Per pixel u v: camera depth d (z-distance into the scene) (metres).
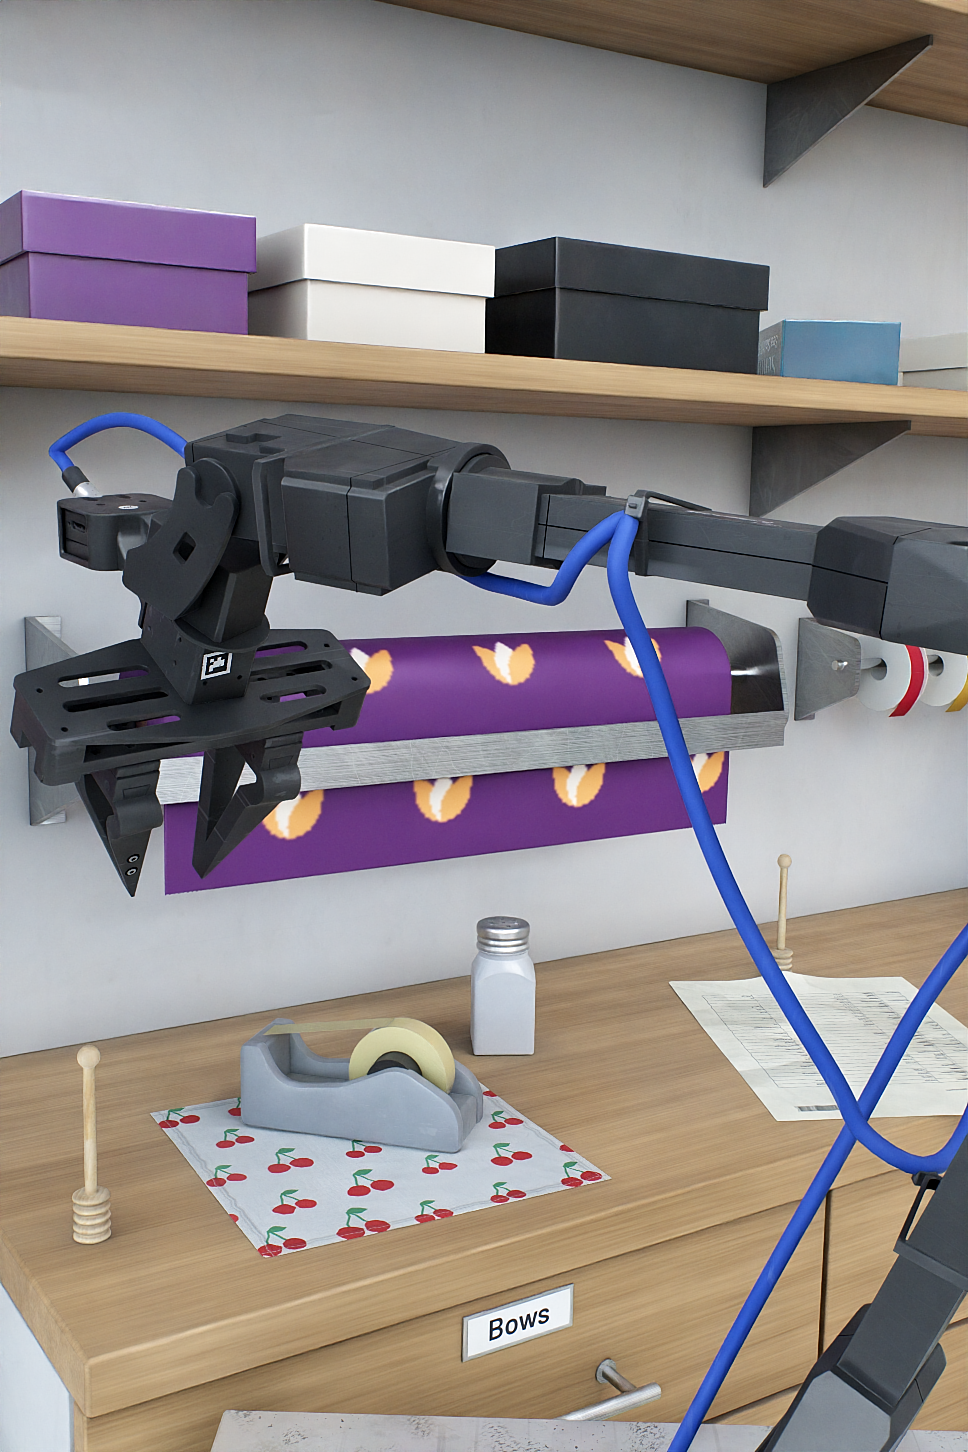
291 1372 0.805
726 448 1.405
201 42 1.095
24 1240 0.846
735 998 1.278
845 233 1.447
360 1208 0.890
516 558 0.500
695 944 1.435
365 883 1.261
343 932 1.256
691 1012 1.244
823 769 1.526
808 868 1.533
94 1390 0.734
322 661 0.684
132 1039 1.159
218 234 0.918
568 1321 0.901
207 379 0.952
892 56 1.251
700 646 1.277
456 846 1.158
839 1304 1.031
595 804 1.223
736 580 0.462
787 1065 1.129
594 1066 1.122
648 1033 1.193
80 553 0.671
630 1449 0.741
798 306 1.428
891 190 1.472
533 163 1.255
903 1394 0.472
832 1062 0.499
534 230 1.264
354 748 1.084
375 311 0.986
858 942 1.452
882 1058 0.522
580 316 1.062
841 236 1.445
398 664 1.122
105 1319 0.767
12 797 1.095
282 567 0.548
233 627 0.614
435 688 1.131
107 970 1.150
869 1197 1.033
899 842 1.600
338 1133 0.981
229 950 1.202
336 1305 0.802
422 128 1.197
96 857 1.134
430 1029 0.993
